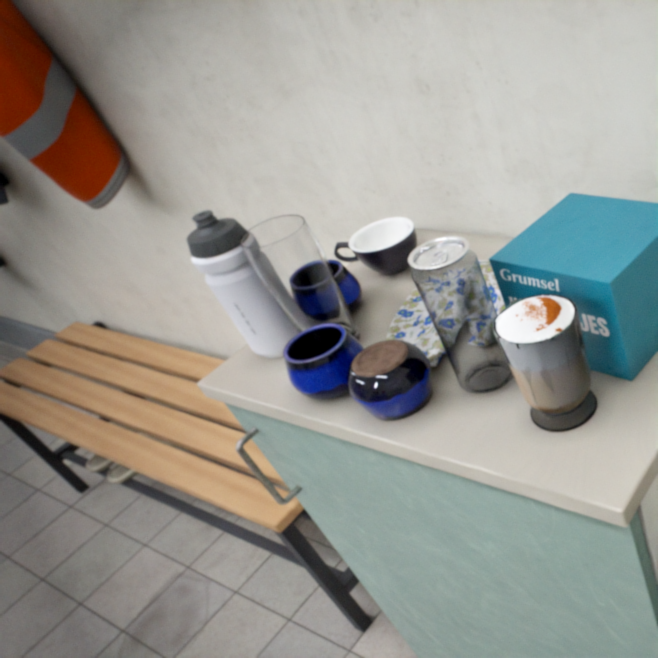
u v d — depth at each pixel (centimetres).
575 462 65.7
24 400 183.5
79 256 189.0
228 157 124.7
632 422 68.3
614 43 75.9
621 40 75.3
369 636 158.7
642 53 75.1
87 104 131.6
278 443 93.8
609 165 86.9
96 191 135.4
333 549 180.9
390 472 82.0
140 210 154.3
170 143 130.6
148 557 192.3
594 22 75.3
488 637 107.8
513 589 88.7
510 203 99.4
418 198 108.0
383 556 105.5
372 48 92.3
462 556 89.4
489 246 102.2
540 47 80.4
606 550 69.1
